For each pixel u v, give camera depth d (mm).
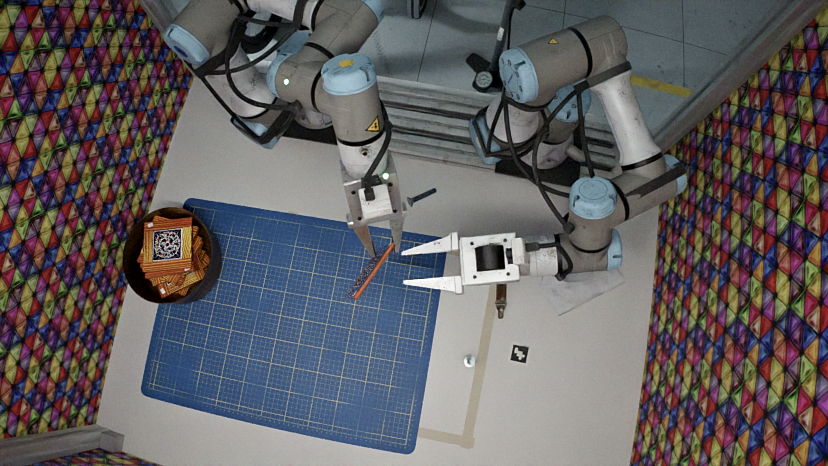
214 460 956
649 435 885
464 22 2220
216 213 1076
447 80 2150
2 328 683
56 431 833
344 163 644
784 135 631
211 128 1127
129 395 989
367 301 1024
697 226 868
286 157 1104
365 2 625
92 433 906
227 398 983
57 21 682
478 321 1012
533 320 1009
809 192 561
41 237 752
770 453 536
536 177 691
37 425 783
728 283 730
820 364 487
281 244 1056
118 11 826
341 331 1011
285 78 608
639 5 2234
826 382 470
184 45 650
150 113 1013
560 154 992
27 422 755
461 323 1012
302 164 1099
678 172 652
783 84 641
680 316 872
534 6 2236
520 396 975
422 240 1051
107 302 977
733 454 613
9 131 639
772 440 539
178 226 963
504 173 1035
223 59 713
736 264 716
